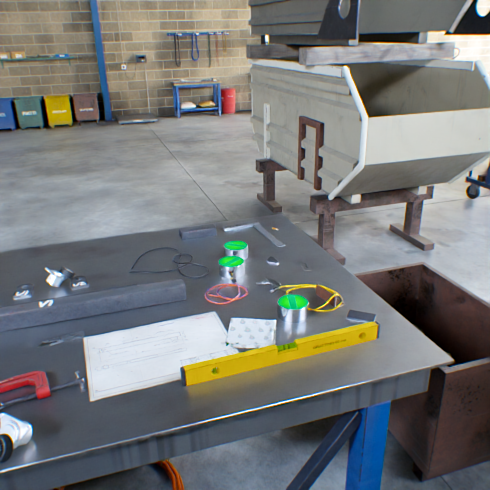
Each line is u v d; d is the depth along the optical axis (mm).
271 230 2268
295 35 4297
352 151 3284
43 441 1116
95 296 1608
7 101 9642
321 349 1393
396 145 3183
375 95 4703
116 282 1826
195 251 2069
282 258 1986
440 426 1871
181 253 2054
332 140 3531
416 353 1385
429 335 2515
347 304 1641
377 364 1344
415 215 4206
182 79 10605
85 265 1968
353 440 1493
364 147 3097
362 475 1486
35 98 10279
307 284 1768
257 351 1328
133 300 1629
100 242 2184
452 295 2352
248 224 2312
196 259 1996
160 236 2232
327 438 1447
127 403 1225
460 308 2311
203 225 2237
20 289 1772
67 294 1750
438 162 3425
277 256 2004
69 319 1586
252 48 4525
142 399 1237
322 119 3634
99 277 1868
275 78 4296
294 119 4122
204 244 2136
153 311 1629
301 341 1366
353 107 3163
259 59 4601
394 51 3679
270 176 5134
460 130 3292
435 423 1868
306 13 3669
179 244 2142
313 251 2041
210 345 1443
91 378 1316
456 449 1960
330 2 3252
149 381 1299
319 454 1444
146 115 10800
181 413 1188
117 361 1382
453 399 1834
